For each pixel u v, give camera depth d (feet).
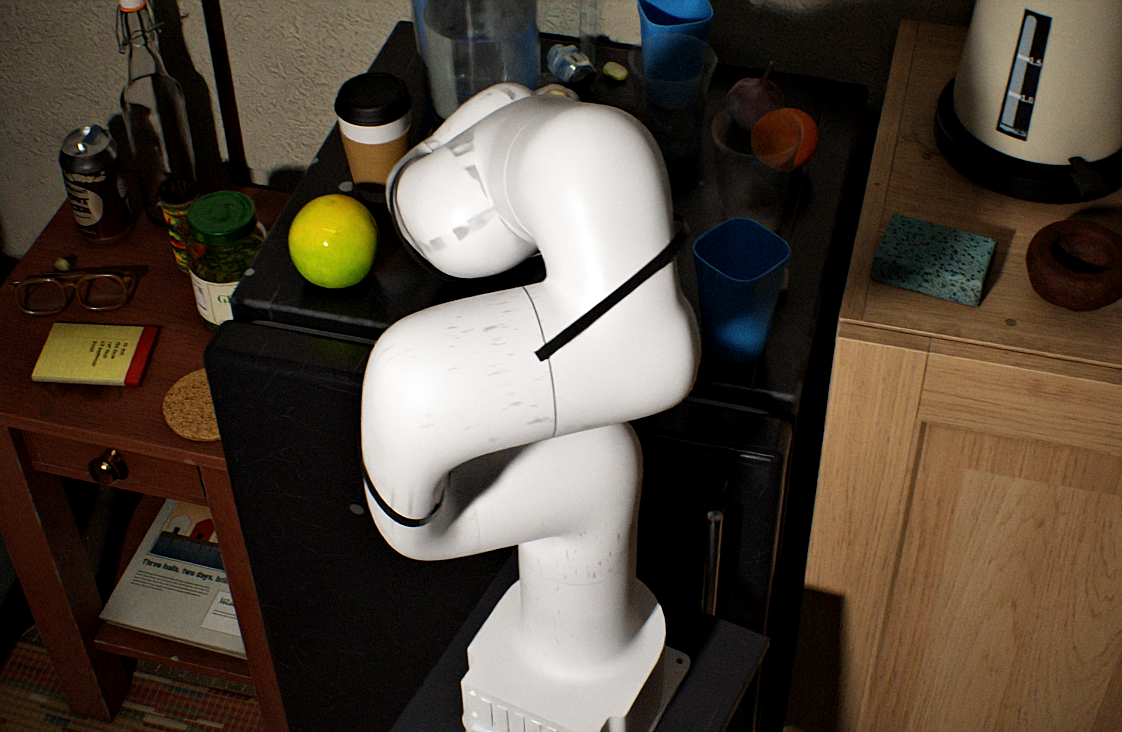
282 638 5.232
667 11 5.104
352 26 5.792
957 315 4.188
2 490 5.859
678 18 5.126
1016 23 4.282
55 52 6.218
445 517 3.281
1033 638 4.718
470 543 3.391
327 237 4.412
